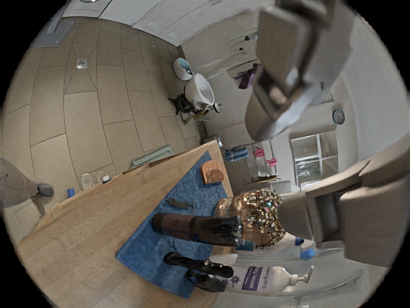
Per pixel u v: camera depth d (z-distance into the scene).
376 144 0.599
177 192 0.226
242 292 0.204
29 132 0.222
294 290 0.611
